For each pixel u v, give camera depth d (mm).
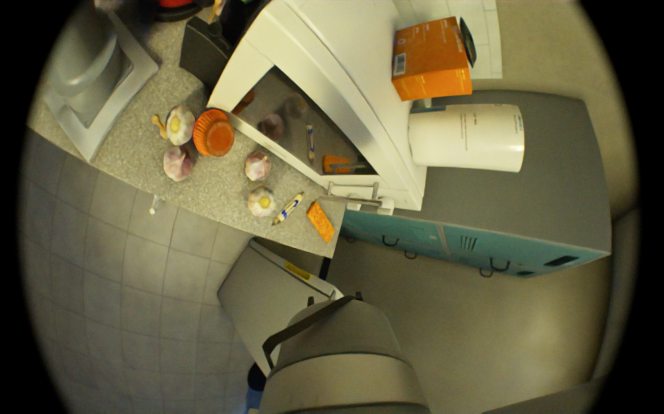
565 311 426
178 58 212
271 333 717
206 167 303
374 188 363
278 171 428
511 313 731
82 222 400
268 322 762
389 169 297
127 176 189
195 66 220
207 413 978
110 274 553
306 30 131
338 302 108
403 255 1389
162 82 203
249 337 755
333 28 152
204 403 975
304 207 499
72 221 338
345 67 175
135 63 144
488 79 375
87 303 391
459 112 246
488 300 872
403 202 414
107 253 544
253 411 59
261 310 828
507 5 146
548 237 235
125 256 641
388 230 808
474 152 243
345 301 109
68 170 288
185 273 953
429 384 936
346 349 60
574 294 400
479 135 224
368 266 1567
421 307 1178
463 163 276
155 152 224
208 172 308
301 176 480
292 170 457
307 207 507
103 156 145
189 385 903
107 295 522
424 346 1067
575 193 180
